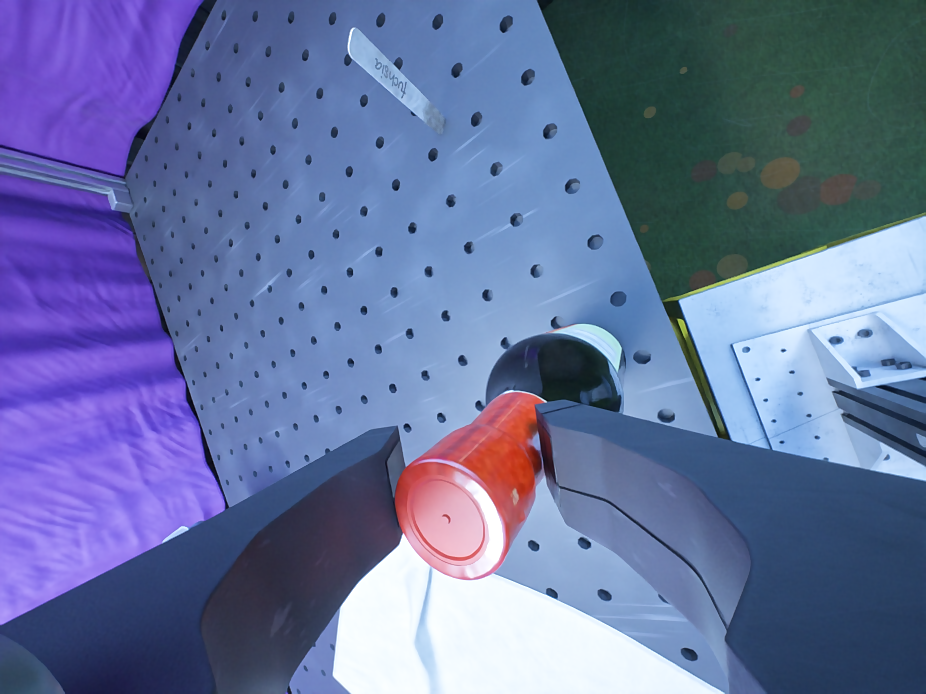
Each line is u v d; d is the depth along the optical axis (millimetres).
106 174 639
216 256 551
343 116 382
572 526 78
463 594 394
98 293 605
